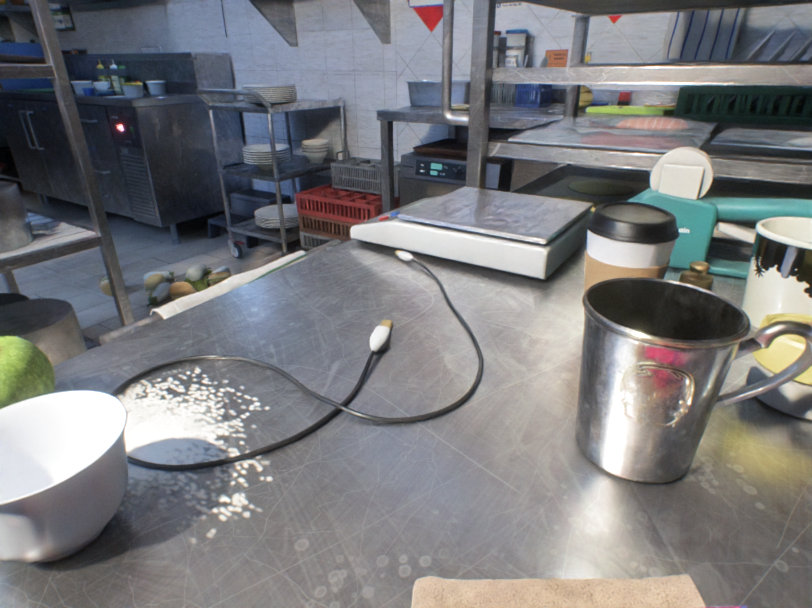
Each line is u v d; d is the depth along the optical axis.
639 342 0.248
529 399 0.358
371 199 2.602
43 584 0.237
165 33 3.582
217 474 0.296
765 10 1.815
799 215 0.506
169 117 3.025
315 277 0.565
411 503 0.276
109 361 0.411
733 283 0.537
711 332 0.288
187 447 0.317
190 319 0.476
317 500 0.278
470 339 0.436
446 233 0.580
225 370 0.397
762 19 1.827
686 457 0.278
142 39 3.742
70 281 2.771
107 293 2.546
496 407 0.351
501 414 0.344
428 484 0.288
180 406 0.356
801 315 0.358
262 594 0.230
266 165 2.773
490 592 0.221
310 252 0.689
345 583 0.234
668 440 0.268
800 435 0.322
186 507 0.275
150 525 0.265
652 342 0.242
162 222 3.138
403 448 0.315
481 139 0.777
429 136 2.723
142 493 0.285
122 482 0.253
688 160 0.535
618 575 0.237
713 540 0.253
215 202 3.418
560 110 1.983
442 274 0.568
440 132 2.679
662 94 2.052
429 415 0.339
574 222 0.604
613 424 0.276
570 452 0.310
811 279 0.389
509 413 0.345
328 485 0.288
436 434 0.326
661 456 0.273
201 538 0.257
